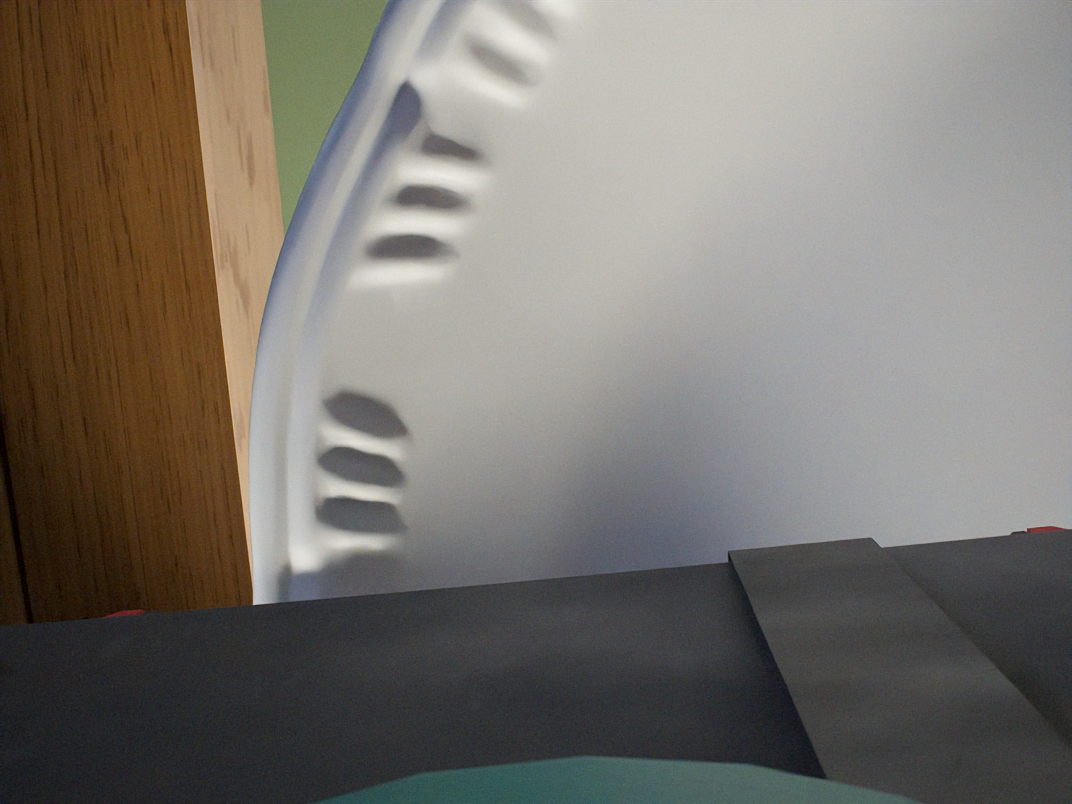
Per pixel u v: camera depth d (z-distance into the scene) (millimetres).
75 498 1087
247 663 173
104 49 1008
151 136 1016
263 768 148
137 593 1095
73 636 186
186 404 1055
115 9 1001
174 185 1021
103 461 1076
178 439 1062
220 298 408
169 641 182
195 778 148
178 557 1083
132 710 164
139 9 998
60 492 1088
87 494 1084
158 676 172
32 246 1049
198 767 150
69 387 1068
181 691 167
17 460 1088
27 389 1074
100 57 1010
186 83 1004
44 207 1041
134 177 1025
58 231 1043
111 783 148
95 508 1086
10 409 1080
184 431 1060
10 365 1072
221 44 391
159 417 1061
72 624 190
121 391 1062
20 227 1047
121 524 1085
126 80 1011
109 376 1061
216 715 161
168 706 164
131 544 1087
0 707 167
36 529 1098
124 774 150
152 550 1085
